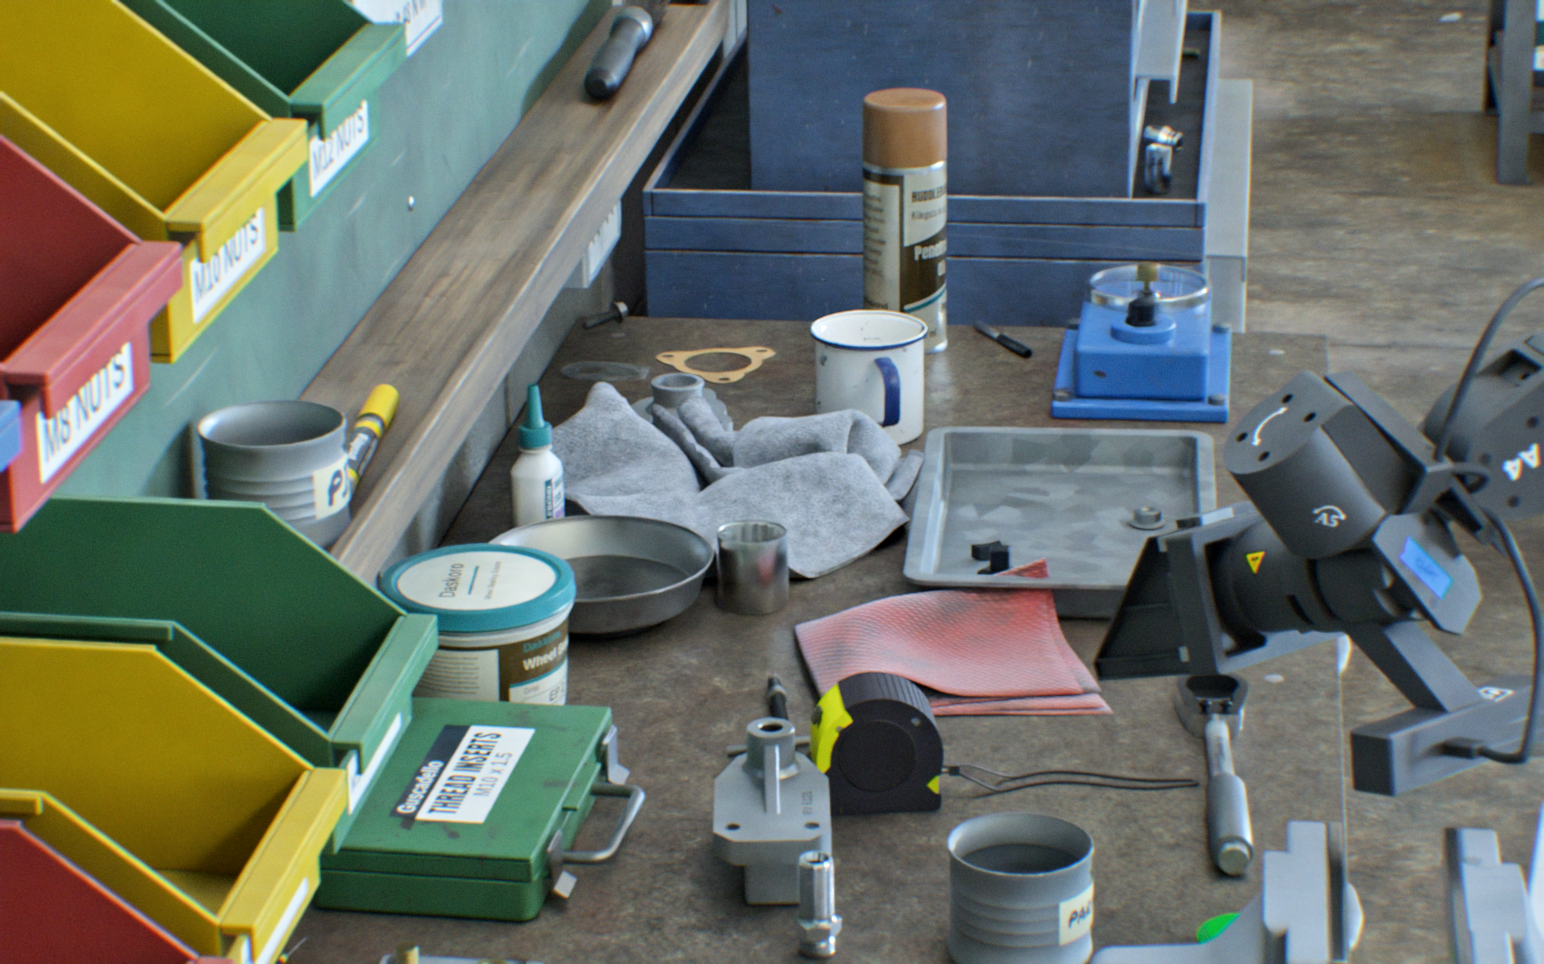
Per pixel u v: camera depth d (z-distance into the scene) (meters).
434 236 2.215
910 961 1.857
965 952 1.847
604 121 2.478
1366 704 4.339
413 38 2.131
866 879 1.947
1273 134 6.901
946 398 2.709
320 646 1.439
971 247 2.993
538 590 2.136
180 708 1.290
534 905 1.904
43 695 1.296
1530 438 1.711
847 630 2.218
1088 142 2.979
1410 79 7.297
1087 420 2.656
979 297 3.007
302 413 1.749
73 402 1.015
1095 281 2.787
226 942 1.188
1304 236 6.240
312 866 1.298
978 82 2.975
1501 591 4.675
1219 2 8.000
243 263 1.182
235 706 1.316
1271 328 5.749
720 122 3.305
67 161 1.093
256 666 1.446
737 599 2.306
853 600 2.329
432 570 2.170
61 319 1.001
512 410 2.677
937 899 1.923
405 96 2.148
